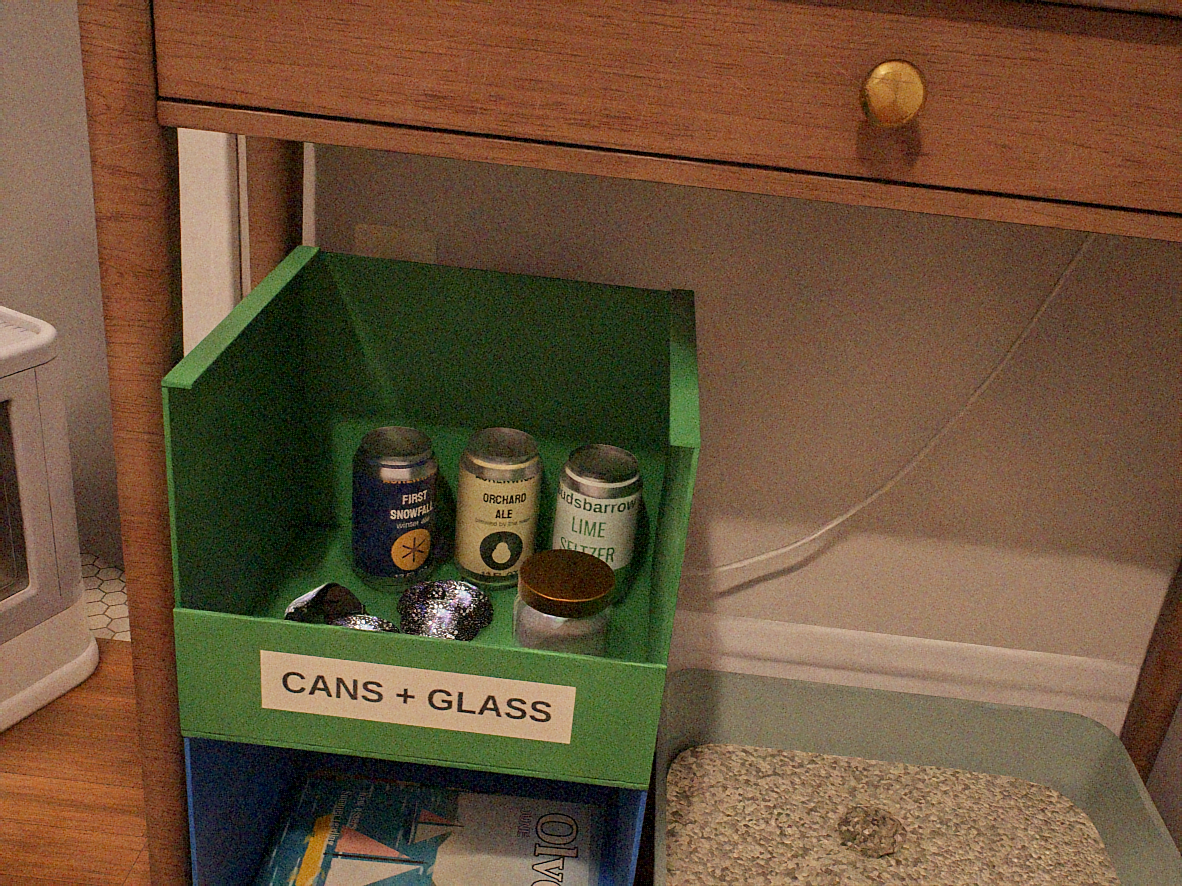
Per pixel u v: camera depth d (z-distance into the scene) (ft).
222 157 3.161
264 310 2.628
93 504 4.491
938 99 2.049
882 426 3.472
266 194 3.054
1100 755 3.663
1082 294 3.270
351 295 3.097
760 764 3.706
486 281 3.061
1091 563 3.628
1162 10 1.922
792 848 3.404
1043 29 1.992
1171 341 3.313
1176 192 2.094
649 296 3.054
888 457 3.513
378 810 3.497
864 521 3.609
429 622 2.932
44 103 3.876
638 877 3.454
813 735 3.768
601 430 3.223
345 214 3.289
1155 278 3.240
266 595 3.052
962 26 1.997
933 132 2.074
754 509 3.612
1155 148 2.064
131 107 2.119
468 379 3.181
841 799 3.615
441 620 2.933
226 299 3.332
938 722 3.732
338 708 2.521
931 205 2.135
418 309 3.104
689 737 3.786
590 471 3.029
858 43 2.018
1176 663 3.533
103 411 4.270
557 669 2.447
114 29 2.063
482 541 3.087
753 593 3.740
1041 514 3.566
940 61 2.023
